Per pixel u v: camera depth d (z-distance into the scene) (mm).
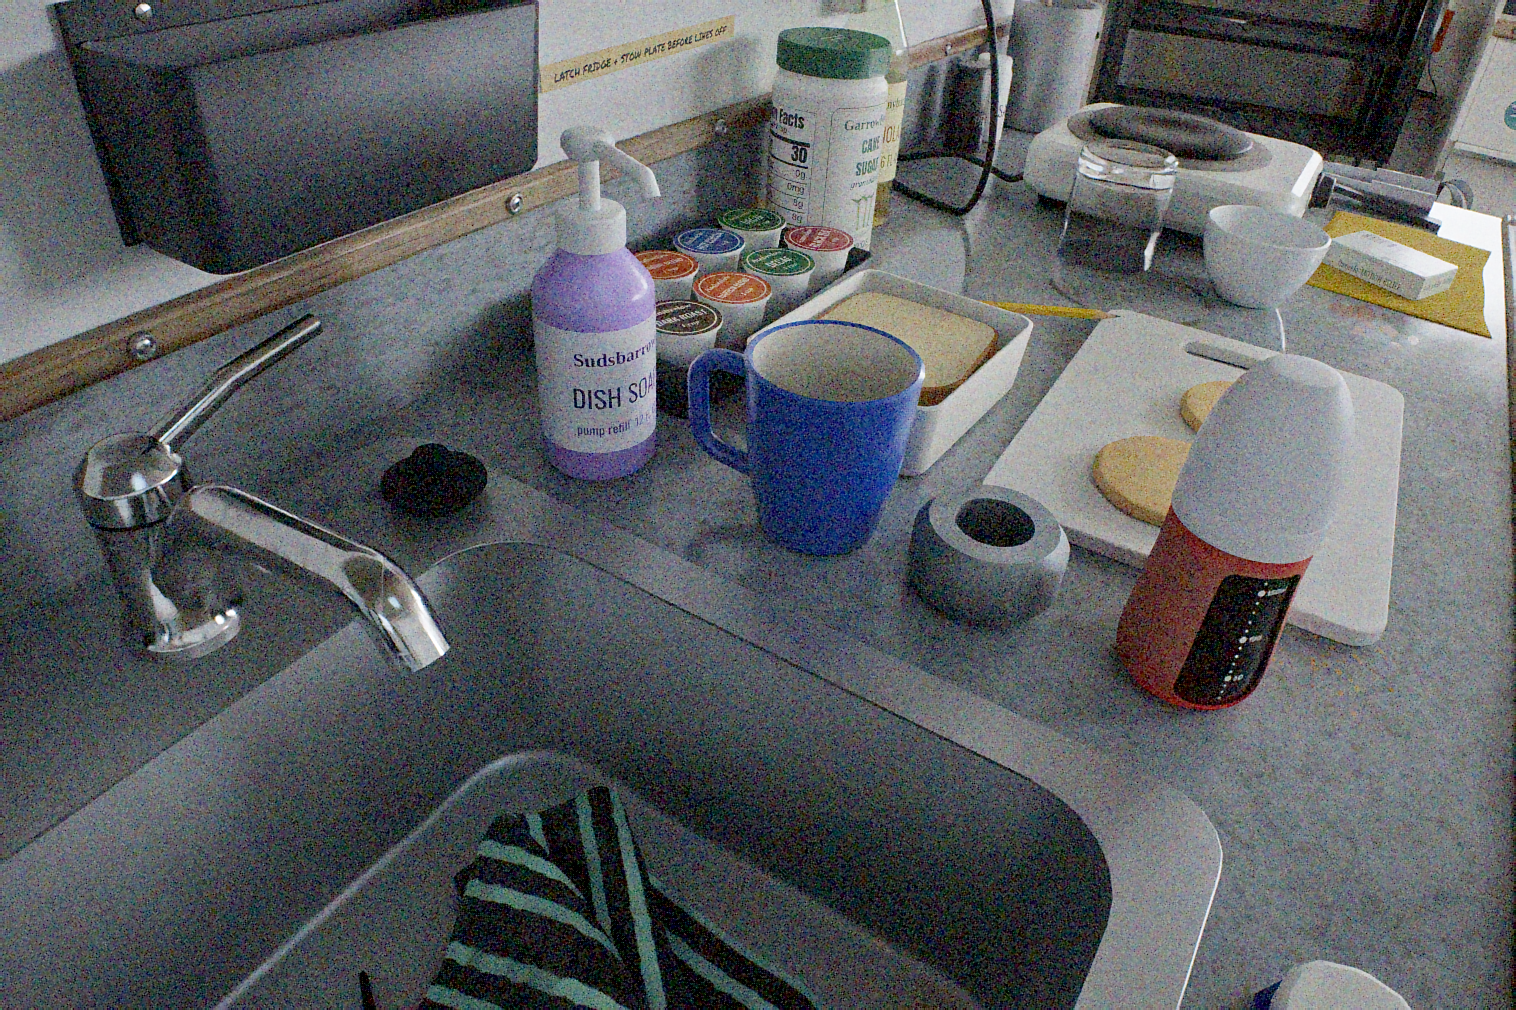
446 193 474
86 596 442
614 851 476
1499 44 2381
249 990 448
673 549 496
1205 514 378
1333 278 851
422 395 600
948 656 446
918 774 423
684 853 525
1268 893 354
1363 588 487
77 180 395
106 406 435
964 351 596
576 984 401
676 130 707
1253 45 2650
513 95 485
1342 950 337
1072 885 386
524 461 551
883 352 493
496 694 540
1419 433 639
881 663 437
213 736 394
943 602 458
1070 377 648
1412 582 509
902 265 810
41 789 355
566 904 435
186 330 447
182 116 353
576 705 544
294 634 429
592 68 629
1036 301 769
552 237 648
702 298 625
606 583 481
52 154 383
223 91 360
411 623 305
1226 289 781
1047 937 406
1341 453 353
